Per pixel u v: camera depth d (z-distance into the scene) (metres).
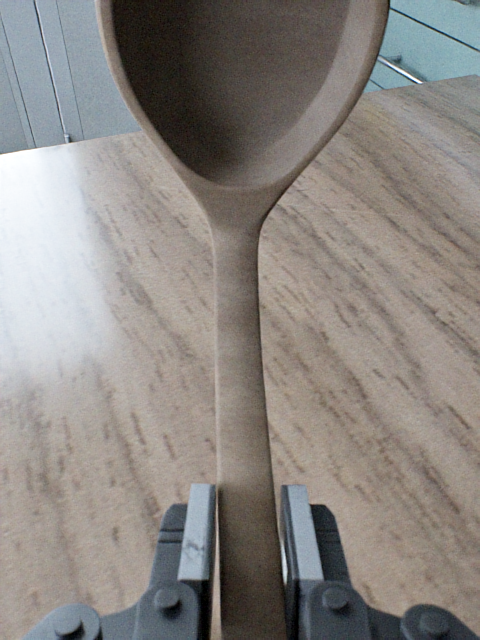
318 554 0.126
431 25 0.967
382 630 0.111
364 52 0.150
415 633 0.105
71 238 0.492
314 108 0.166
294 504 0.143
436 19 0.952
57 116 1.553
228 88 0.164
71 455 0.334
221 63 0.160
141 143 0.622
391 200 0.546
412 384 0.379
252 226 0.179
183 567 0.121
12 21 1.362
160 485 0.321
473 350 0.403
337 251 0.485
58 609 0.109
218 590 0.280
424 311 0.432
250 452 0.157
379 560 0.292
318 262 0.474
